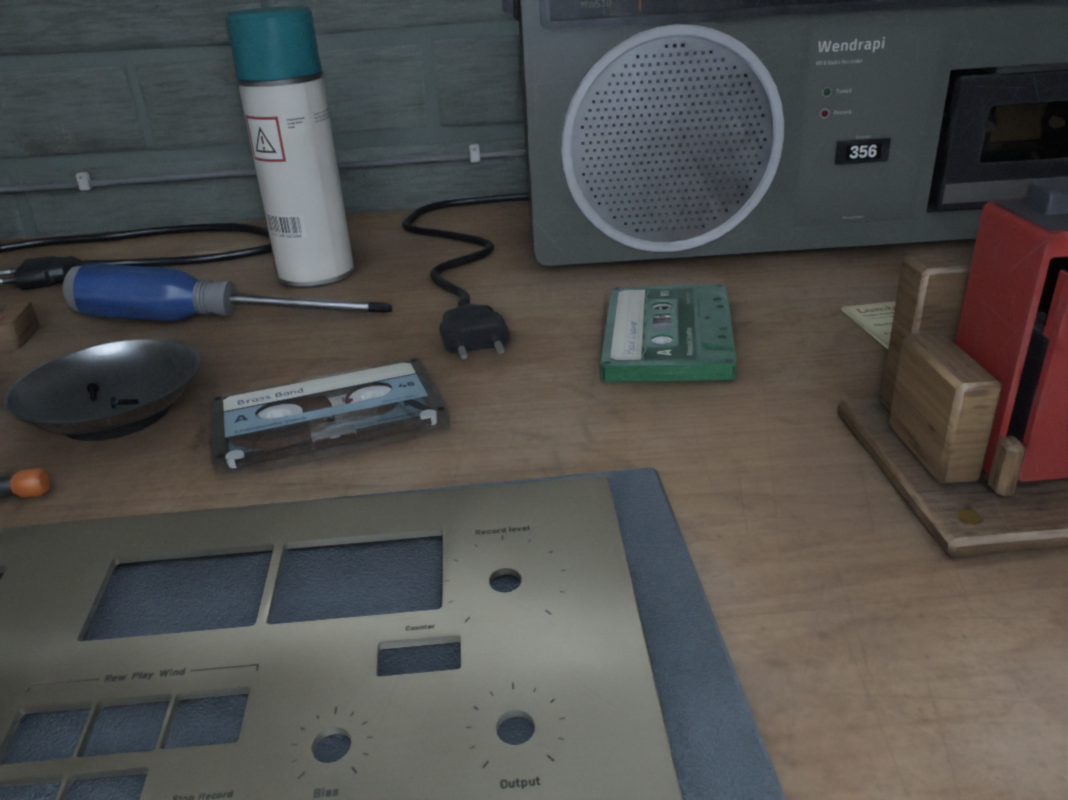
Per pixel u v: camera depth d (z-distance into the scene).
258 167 0.520
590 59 0.487
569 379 0.420
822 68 0.494
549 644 0.247
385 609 0.276
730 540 0.306
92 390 0.413
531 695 0.233
